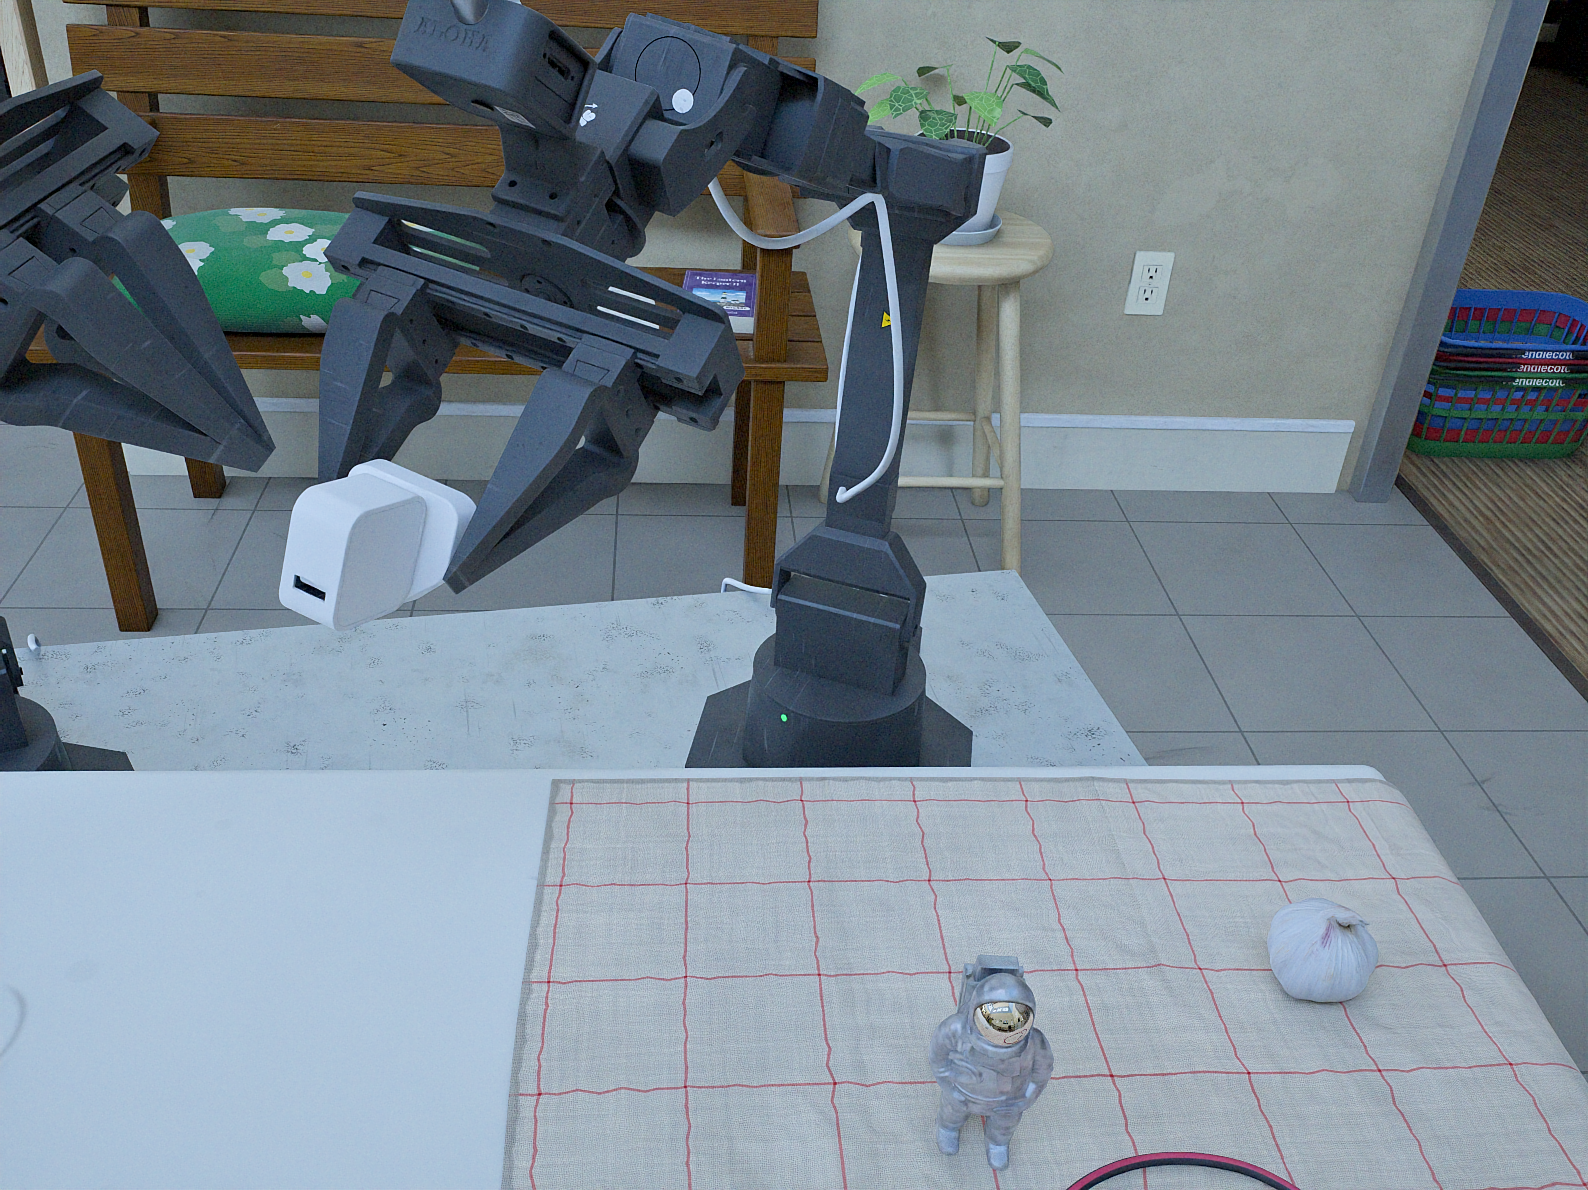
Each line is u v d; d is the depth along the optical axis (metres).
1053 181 2.381
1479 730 2.130
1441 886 0.754
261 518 2.423
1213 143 2.368
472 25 0.412
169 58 2.086
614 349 0.471
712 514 2.529
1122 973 0.688
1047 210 2.407
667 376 0.471
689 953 0.683
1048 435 2.625
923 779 0.801
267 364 1.908
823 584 1.002
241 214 2.007
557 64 0.431
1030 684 1.159
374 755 1.036
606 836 0.747
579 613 1.205
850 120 0.599
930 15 2.222
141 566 2.093
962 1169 0.593
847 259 2.425
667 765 1.046
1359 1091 0.638
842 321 2.485
